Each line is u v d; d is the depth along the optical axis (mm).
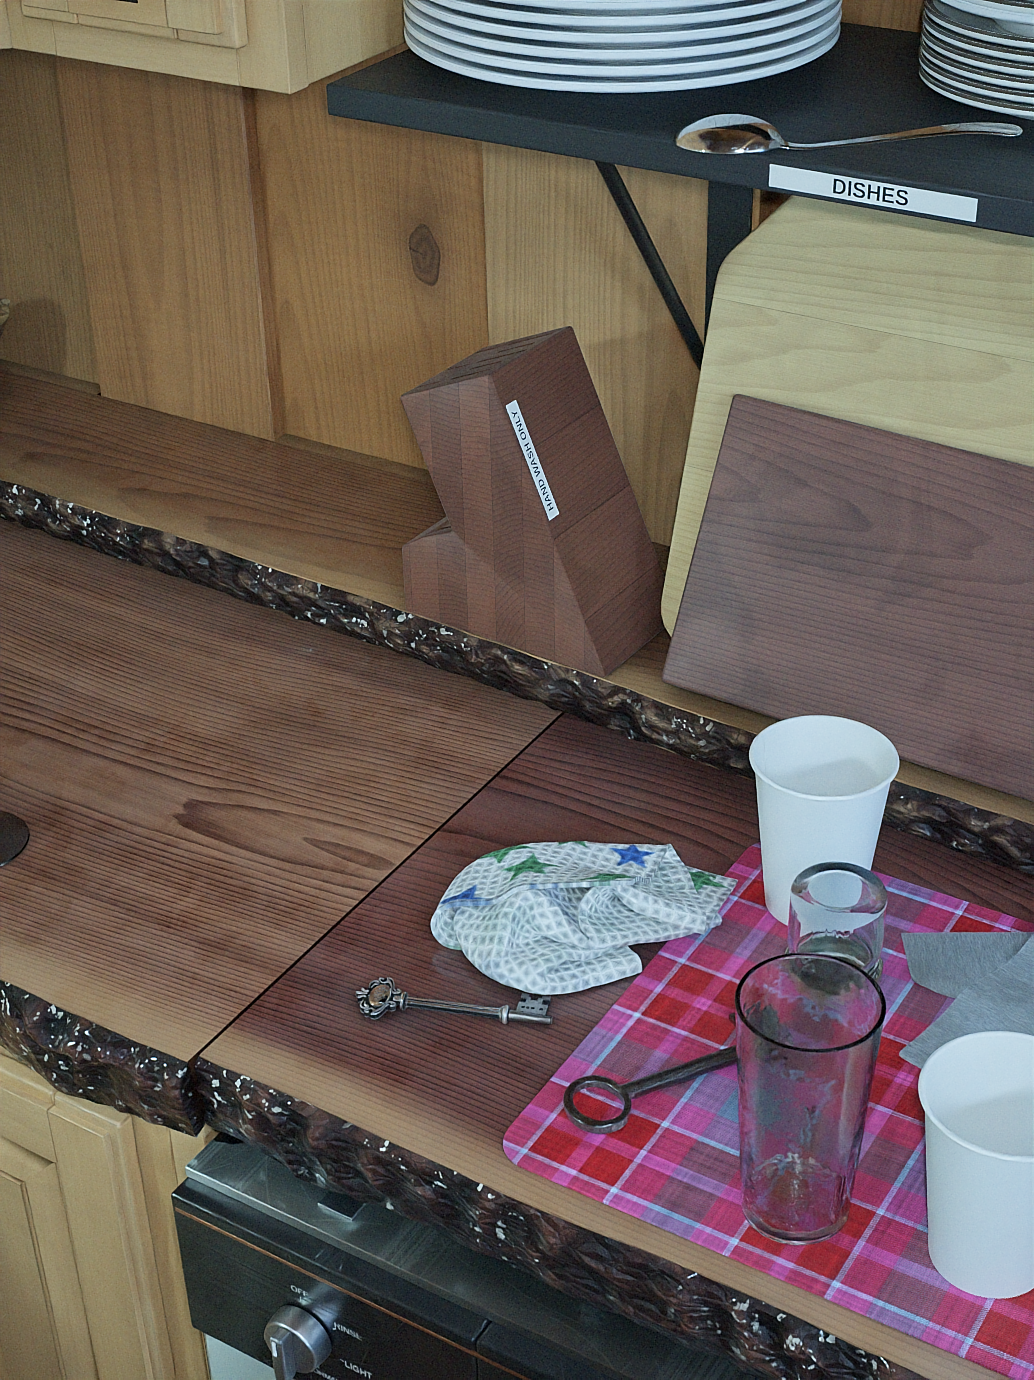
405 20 1237
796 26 1176
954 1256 1027
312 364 1758
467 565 1485
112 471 1754
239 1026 1218
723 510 1406
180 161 1703
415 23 1232
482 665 1516
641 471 1606
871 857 1264
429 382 1454
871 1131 1134
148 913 1310
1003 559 1316
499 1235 1121
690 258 1491
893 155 1110
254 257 1711
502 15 1146
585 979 1238
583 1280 1098
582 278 1549
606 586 1466
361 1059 1192
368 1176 1147
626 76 1204
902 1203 1088
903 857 1344
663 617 1482
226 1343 1263
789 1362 1043
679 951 1266
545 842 1319
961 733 1335
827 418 1368
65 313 1889
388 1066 1187
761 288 1398
